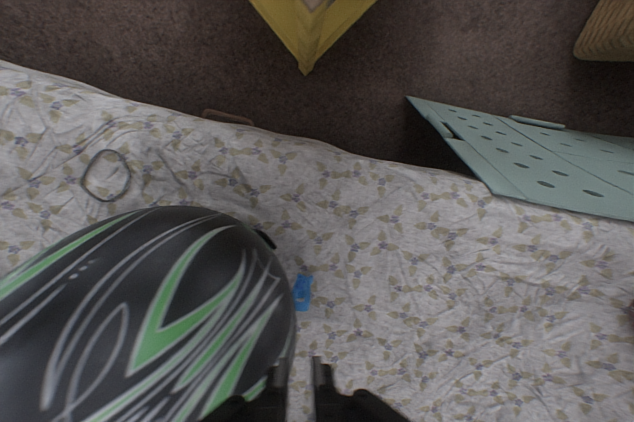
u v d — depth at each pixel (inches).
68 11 35.61
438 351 19.93
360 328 19.59
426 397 20.62
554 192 19.98
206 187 17.49
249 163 17.34
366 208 17.99
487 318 19.48
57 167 17.13
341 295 19.06
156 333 9.28
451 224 18.22
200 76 36.98
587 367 20.14
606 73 37.97
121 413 8.77
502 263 18.80
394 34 36.46
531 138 31.56
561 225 18.47
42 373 8.72
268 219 17.98
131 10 35.56
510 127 34.12
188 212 12.69
